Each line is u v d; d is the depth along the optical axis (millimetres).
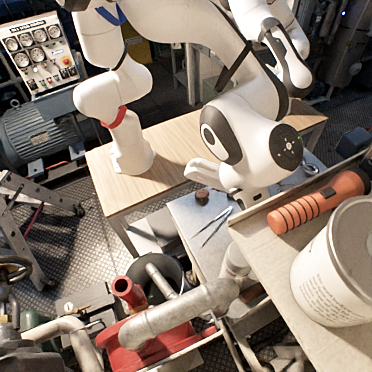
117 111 682
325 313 211
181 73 2731
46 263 1564
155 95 2841
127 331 261
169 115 2545
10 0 2011
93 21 451
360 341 222
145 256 997
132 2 295
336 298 184
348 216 192
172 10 296
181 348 341
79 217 1795
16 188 1150
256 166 336
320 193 301
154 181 870
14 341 348
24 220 1808
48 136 1737
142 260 1009
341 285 172
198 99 2631
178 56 3546
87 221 1767
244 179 385
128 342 261
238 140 340
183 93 2825
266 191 453
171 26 317
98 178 900
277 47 588
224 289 285
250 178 367
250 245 306
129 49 3249
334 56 2214
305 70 582
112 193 849
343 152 810
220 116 338
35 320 878
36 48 1141
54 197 1490
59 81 1346
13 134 1632
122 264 1540
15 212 1866
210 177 499
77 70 1350
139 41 3218
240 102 342
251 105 344
